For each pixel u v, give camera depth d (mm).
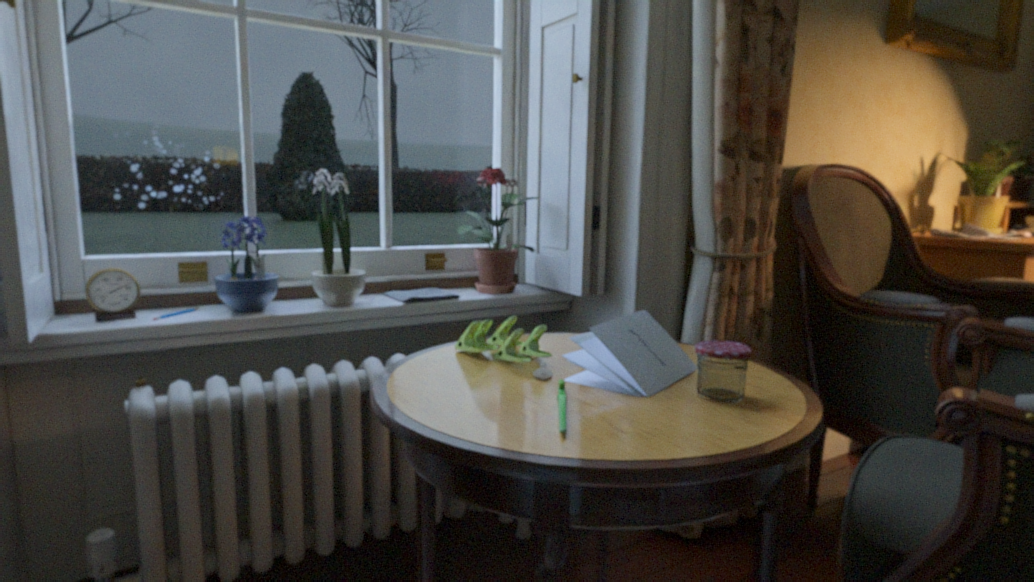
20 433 1262
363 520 1363
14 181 966
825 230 1743
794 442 676
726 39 1347
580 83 1503
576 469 607
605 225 1564
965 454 697
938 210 2251
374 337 1634
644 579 1396
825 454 2050
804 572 1434
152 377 1379
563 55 1561
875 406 1477
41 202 1183
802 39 1734
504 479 680
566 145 1574
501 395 825
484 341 1061
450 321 1733
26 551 1296
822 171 1756
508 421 728
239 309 1325
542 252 1714
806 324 1648
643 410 772
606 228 1600
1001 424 670
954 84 2185
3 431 1199
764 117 1448
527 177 1796
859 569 837
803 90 1767
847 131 1901
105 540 1110
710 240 1463
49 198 1237
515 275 1823
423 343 1710
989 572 704
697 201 1458
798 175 1721
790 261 1847
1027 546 677
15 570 1213
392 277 1631
